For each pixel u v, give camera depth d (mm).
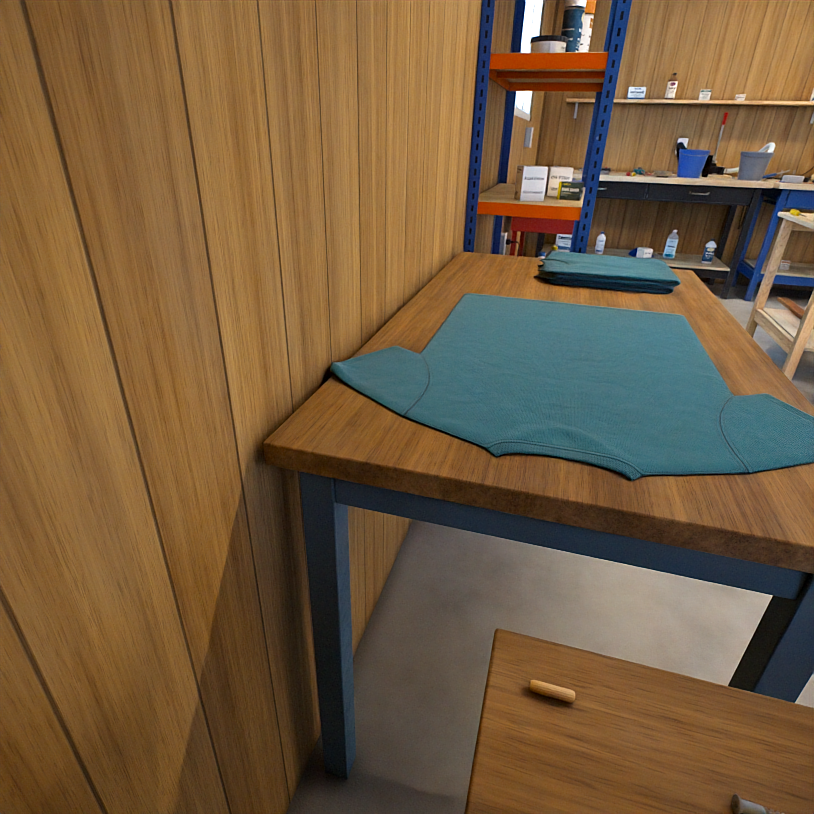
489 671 376
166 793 587
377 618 1381
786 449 652
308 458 633
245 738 762
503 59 1584
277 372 685
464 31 1388
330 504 711
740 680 684
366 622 1350
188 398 517
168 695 562
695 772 319
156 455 485
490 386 795
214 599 622
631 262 1498
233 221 544
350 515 1081
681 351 950
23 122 323
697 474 606
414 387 784
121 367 428
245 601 697
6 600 361
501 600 1446
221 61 488
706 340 1020
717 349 977
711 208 4568
